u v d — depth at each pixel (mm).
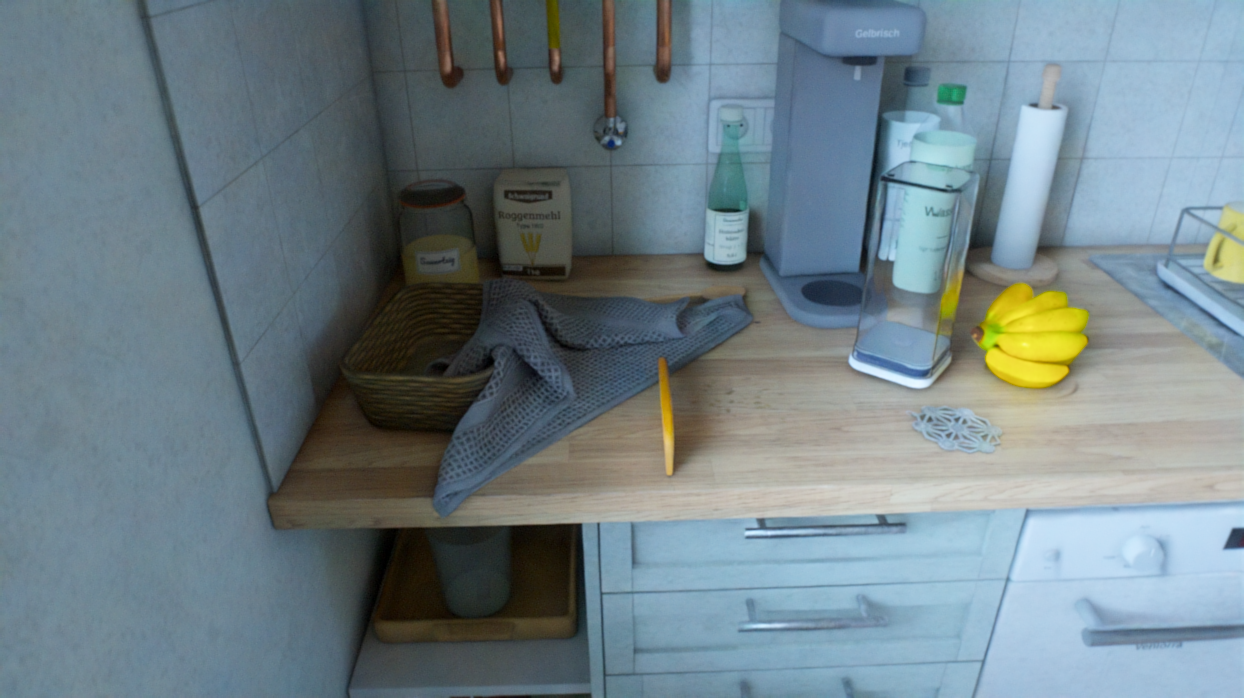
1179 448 867
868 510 839
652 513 833
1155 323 1121
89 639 531
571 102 1237
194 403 681
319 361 958
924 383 965
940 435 897
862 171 1154
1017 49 1216
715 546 919
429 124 1247
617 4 1173
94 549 540
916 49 972
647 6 1175
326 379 980
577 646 1092
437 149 1265
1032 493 835
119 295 577
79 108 535
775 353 1062
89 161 545
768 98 1238
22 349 477
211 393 711
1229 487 840
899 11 951
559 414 940
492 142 1262
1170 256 1241
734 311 1140
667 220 1330
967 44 1211
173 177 654
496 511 826
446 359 995
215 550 709
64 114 519
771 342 1088
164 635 622
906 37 961
